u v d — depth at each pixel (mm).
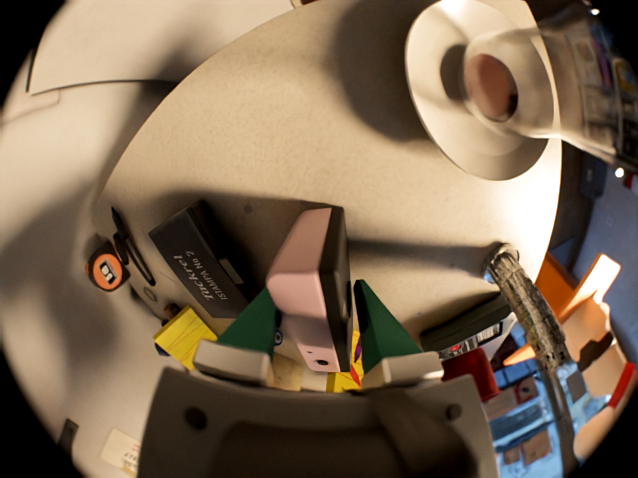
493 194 97
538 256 113
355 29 64
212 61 76
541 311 67
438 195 104
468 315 147
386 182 105
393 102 83
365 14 59
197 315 210
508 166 75
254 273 154
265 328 70
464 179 97
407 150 95
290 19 63
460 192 101
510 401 548
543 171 80
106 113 189
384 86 80
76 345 88
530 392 467
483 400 150
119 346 172
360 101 85
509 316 118
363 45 69
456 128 77
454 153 78
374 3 54
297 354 226
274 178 112
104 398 86
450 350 147
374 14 58
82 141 145
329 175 107
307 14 61
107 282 160
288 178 111
